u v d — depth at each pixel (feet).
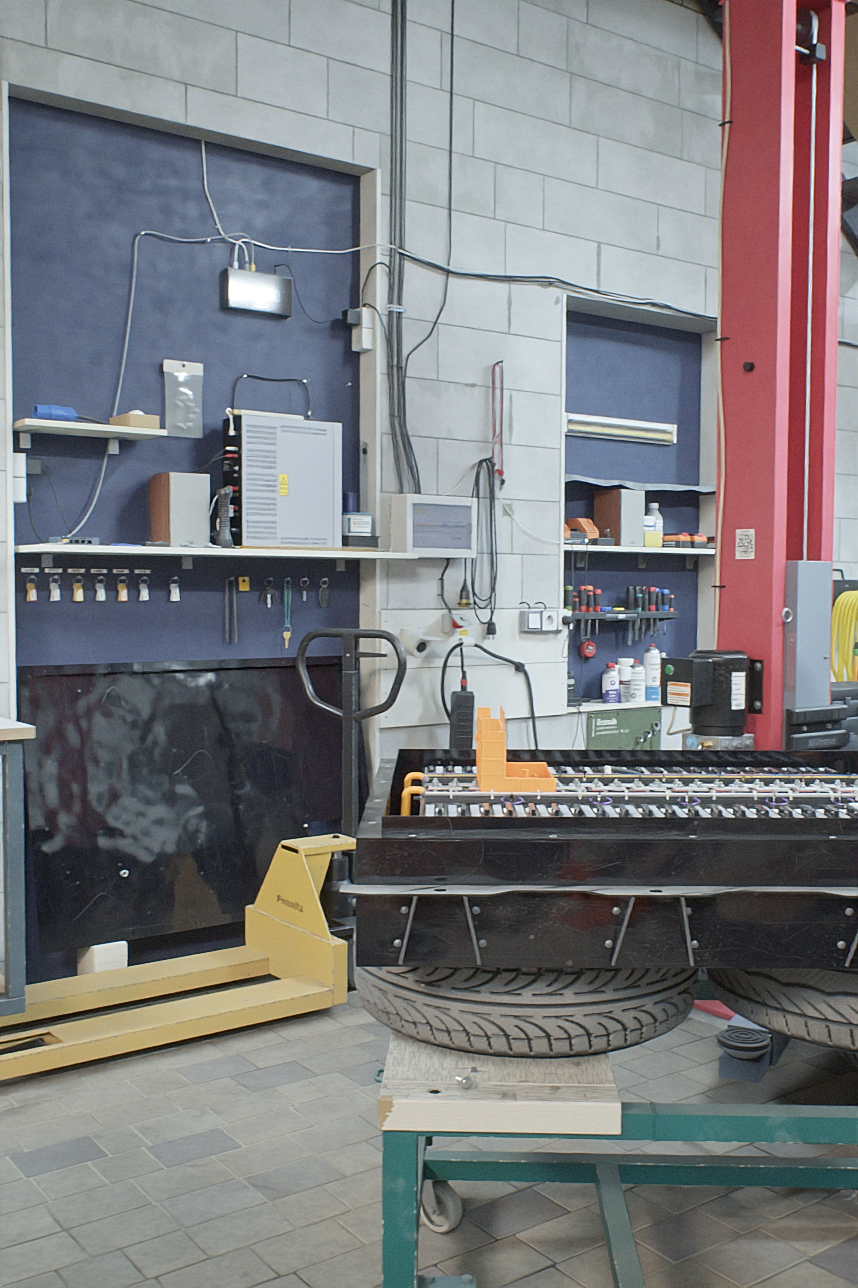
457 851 5.881
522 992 6.304
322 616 14.202
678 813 6.601
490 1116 5.913
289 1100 9.730
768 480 11.449
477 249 14.846
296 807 13.739
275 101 13.217
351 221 14.199
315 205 13.920
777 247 11.299
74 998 11.345
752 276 11.534
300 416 13.406
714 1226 7.827
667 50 16.515
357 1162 8.670
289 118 13.323
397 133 14.078
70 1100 9.696
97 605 12.665
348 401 14.279
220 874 13.101
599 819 5.989
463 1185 8.344
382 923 5.899
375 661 14.253
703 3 16.661
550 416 15.612
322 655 14.224
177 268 13.007
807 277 12.050
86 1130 9.163
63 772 12.328
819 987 6.491
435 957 5.907
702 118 16.953
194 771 13.122
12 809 9.989
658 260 16.586
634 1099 9.765
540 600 15.651
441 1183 7.746
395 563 14.363
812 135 11.688
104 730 12.636
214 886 13.041
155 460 12.958
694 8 16.771
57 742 12.343
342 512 14.296
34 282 12.158
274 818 13.565
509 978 6.312
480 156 14.807
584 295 15.854
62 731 12.389
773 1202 8.134
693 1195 8.221
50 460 12.324
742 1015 6.927
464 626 14.888
